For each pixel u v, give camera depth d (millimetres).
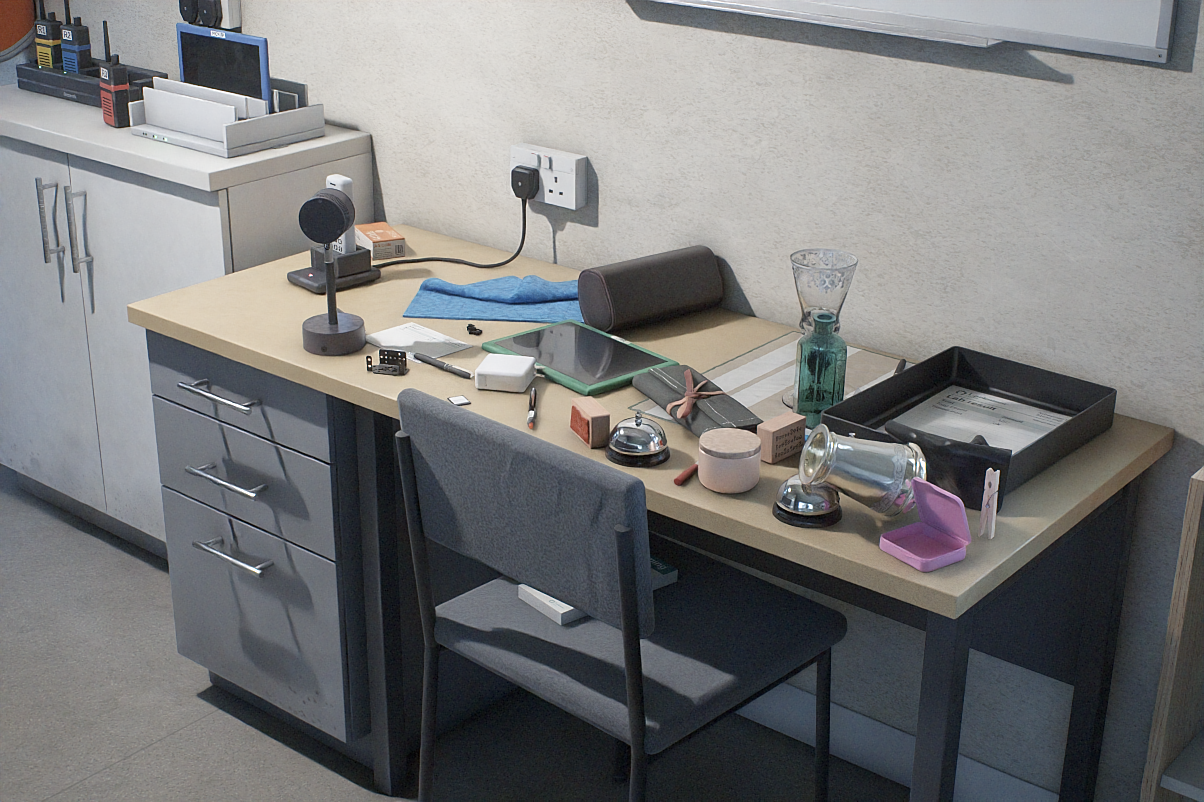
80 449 3462
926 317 2513
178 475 2822
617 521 1978
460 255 3000
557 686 2197
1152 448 2254
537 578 2136
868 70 2455
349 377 2453
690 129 2690
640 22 2692
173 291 2803
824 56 2495
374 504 2557
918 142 2437
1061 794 2496
